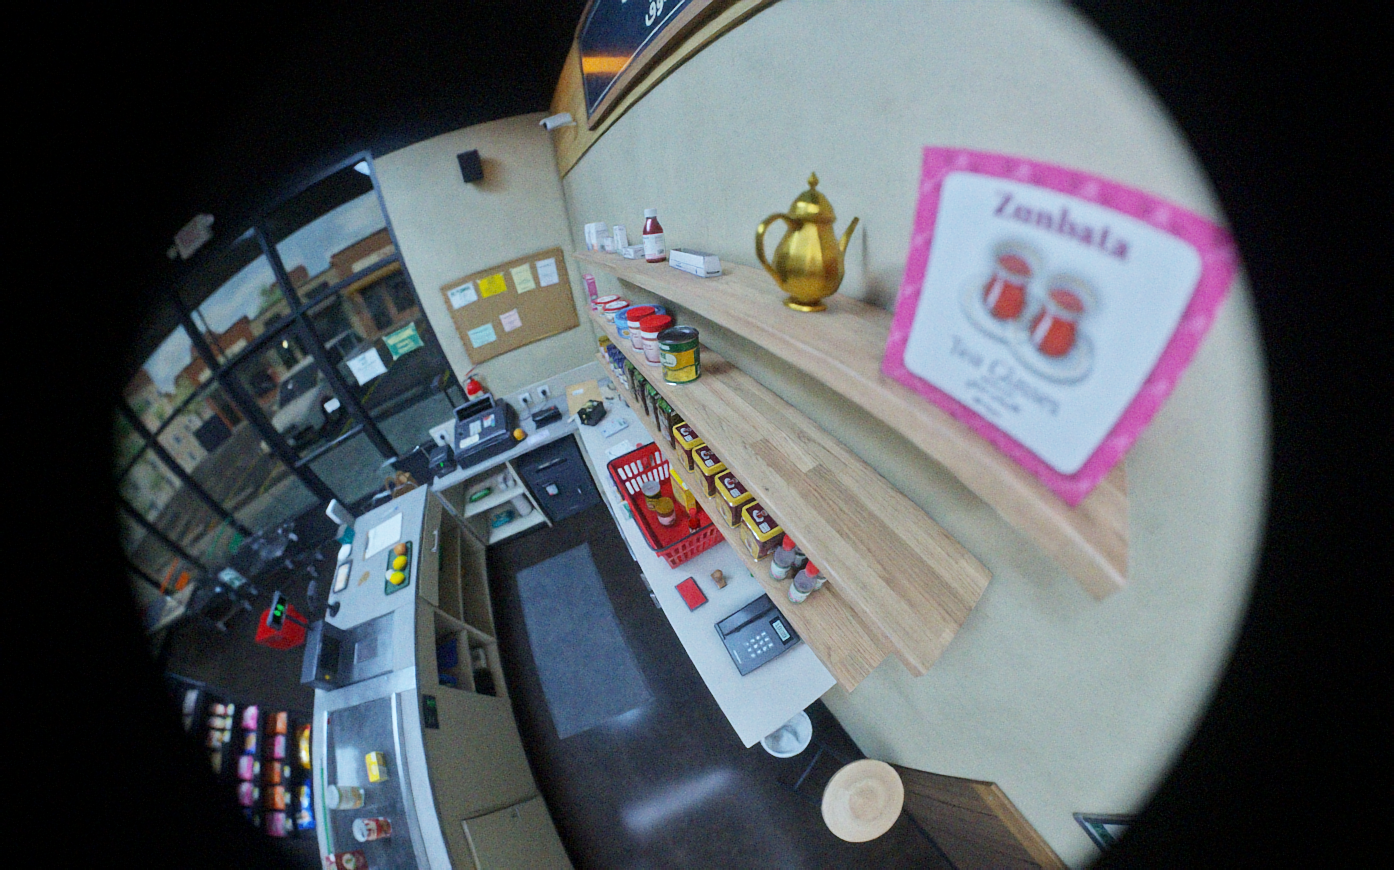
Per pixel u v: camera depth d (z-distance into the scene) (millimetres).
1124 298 58
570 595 1817
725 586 979
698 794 945
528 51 973
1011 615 300
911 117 195
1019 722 265
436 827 332
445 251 1619
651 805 903
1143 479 119
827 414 588
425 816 347
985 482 161
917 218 151
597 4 393
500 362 2372
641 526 925
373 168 961
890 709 670
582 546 2100
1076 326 89
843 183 328
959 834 362
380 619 849
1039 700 235
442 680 939
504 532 2069
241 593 1251
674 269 606
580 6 486
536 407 2068
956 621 295
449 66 796
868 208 320
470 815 469
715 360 852
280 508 2378
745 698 702
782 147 371
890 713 674
